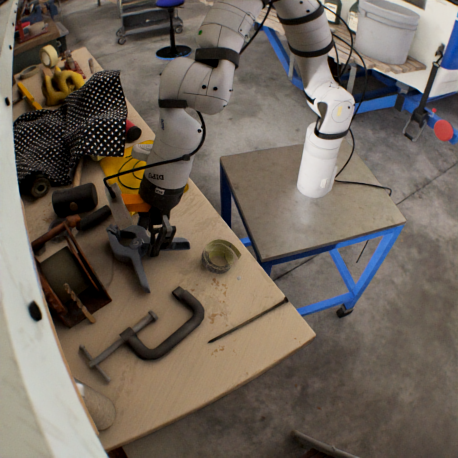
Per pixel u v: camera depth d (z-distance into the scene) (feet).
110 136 2.588
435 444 3.245
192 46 10.598
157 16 11.742
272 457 3.375
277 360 1.760
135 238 2.117
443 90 5.050
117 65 9.765
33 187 2.375
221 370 1.719
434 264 5.136
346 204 3.052
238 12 1.360
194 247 2.225
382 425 3.548
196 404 1.593
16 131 2.853
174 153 1.662
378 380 3.966
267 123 7.477
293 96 8.329
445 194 6.227
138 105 8.012
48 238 1.734
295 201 3.062
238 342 1.824
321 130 2.496
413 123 7.892
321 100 2.351
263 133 7.226
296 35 1.863
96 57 10.412
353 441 3.448
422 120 5.232
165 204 1.866
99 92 2.969
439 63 4.403
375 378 3.988
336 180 3.203
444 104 8.882
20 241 0.696
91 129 2.505
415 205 5.992
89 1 18.207
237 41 1.432
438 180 6.494
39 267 1.677
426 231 5.590
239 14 1.365
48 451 0.300
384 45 4.174
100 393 1.488
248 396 3.901
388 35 4.014
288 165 3.369
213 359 1.759
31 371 0.400
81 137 2.472
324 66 2.247
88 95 2.952
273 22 5.304
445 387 3.779
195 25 12.286
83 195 2.285
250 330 1.871
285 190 3.146
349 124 2.546
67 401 0.474
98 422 1.336
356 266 5.133
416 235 5.529
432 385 3.828
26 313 0.516
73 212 2.404
